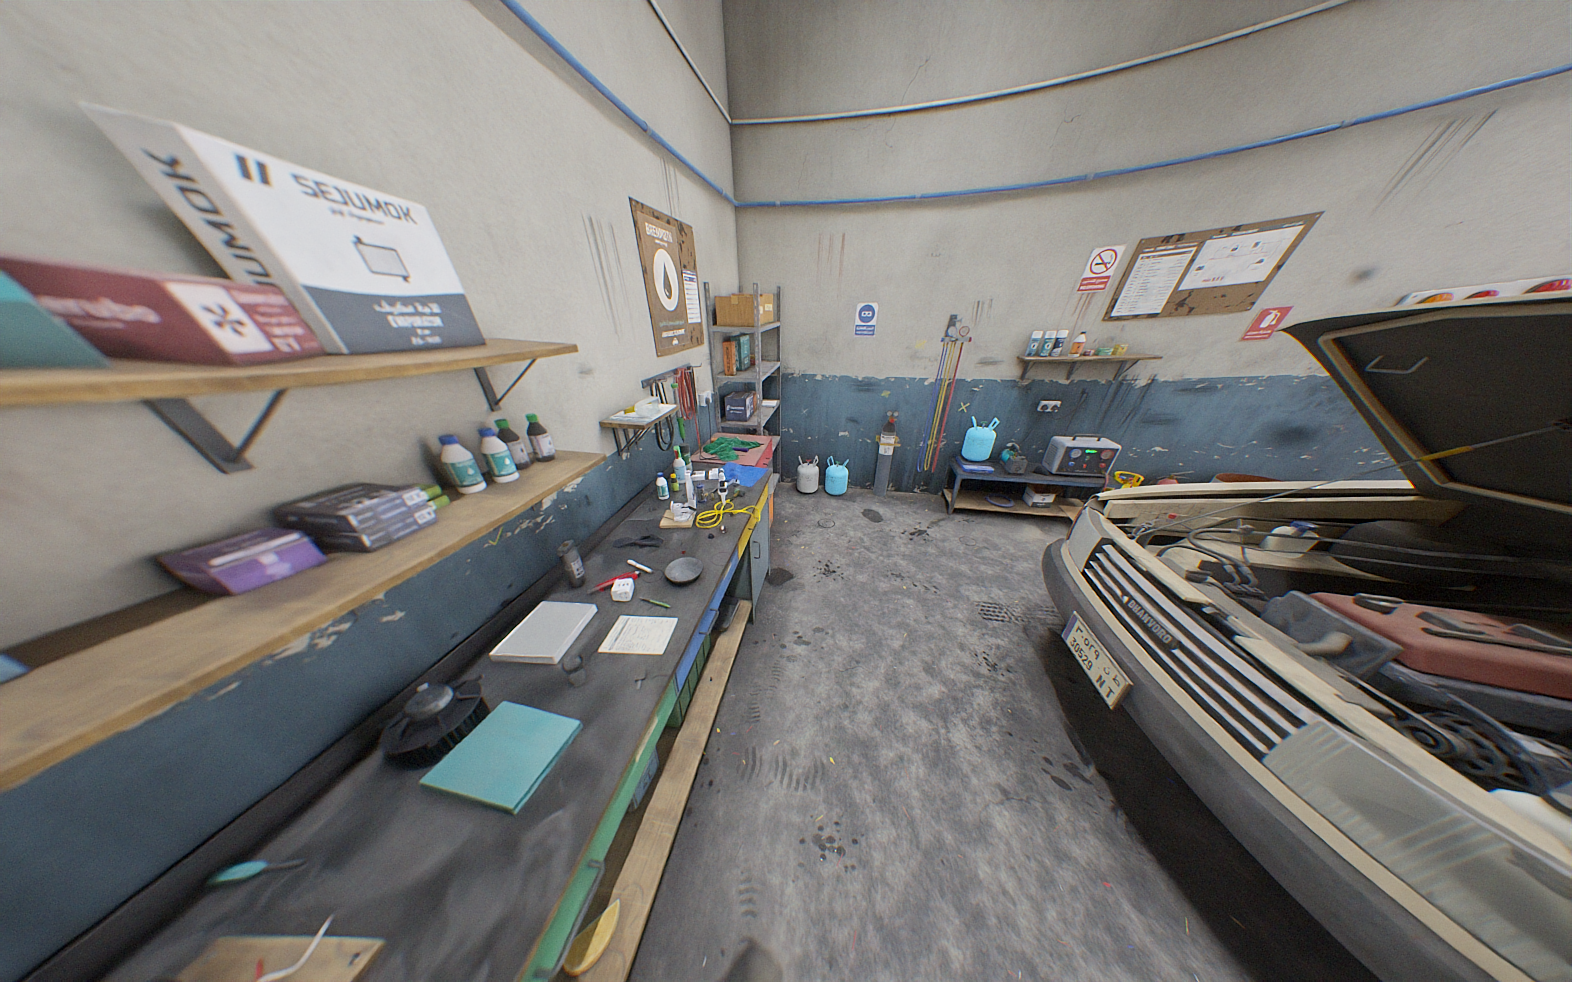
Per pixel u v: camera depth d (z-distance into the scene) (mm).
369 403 917
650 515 1933
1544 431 1347
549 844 811
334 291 753
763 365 3454
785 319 3500
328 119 879
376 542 816
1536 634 1312
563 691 1084
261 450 794
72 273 562
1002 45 2611
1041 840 1555
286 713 873
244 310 642
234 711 817
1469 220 2778
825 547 3194
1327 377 3160
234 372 589
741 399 3058
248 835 861
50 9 681
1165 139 2697
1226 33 2529
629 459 1911
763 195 3109
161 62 737
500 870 787
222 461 755
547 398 1375
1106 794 1702
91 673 608
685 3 2256
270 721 857
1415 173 2705
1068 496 3849
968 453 3549
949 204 2948
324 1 897
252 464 781
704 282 2640
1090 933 1387
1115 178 2787
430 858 813
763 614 2511
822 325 3470
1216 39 2523
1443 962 983
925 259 3119
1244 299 2992
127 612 699
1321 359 1629
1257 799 1159
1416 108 2580
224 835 836
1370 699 1174
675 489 2154
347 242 774
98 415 680
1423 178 2713
